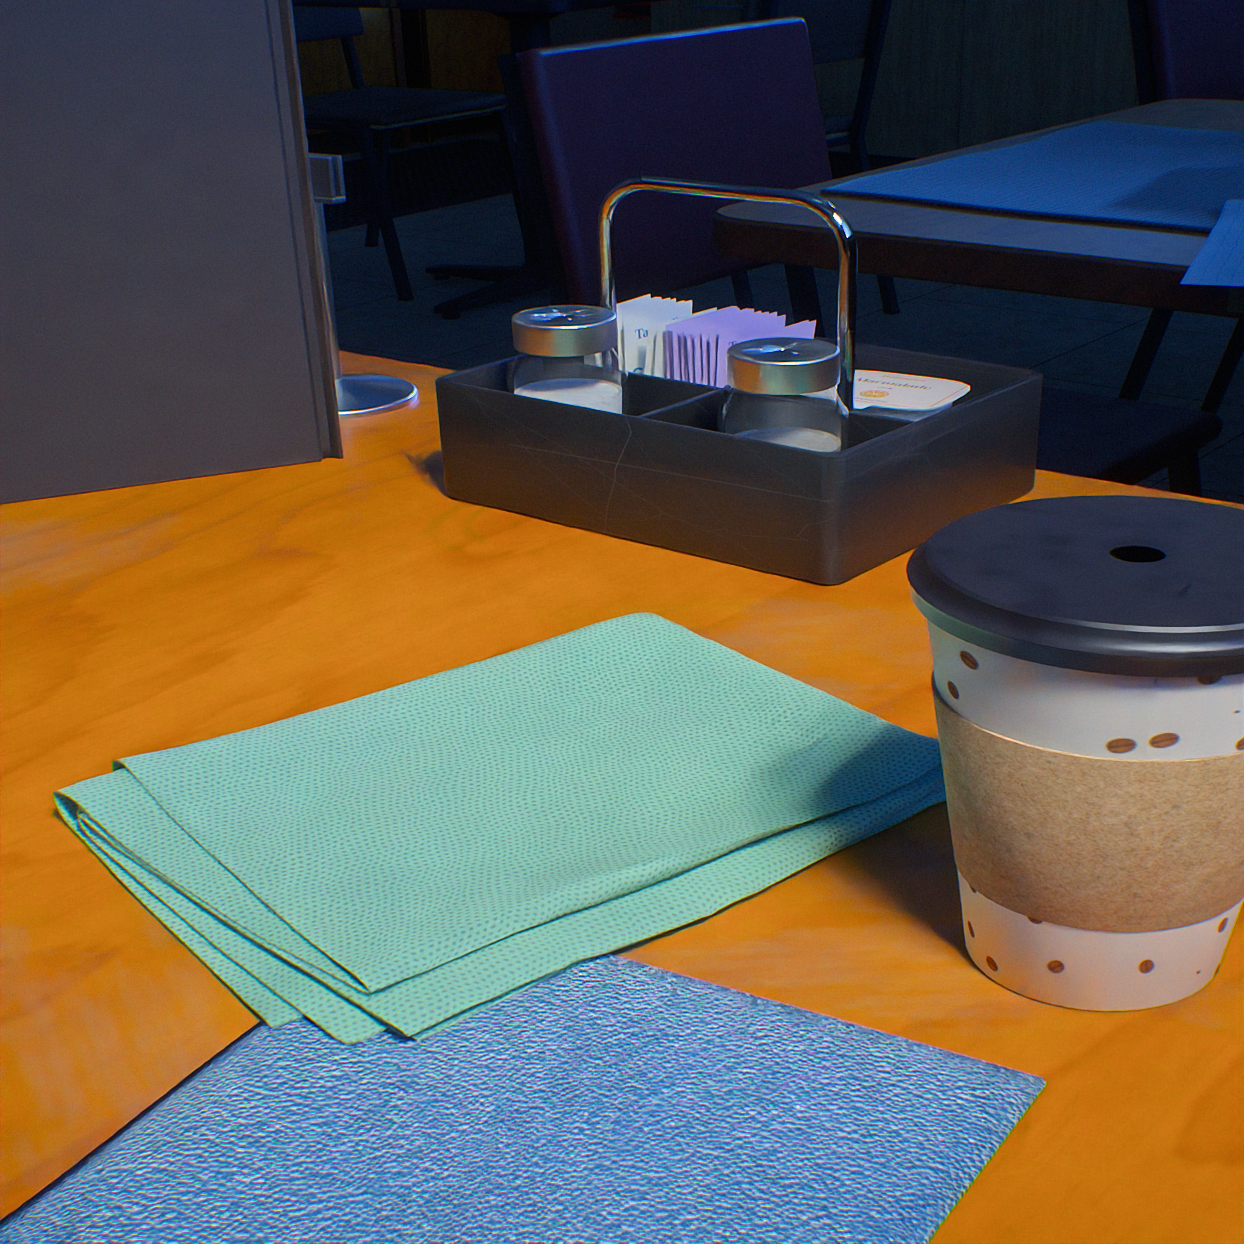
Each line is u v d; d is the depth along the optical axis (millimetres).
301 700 544
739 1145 348
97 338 699
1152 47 2356
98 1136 359
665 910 421
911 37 4922
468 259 4376
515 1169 344
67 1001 402
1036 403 680
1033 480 697
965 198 1269
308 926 413
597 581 627
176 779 476
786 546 618
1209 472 2797
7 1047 387
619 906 422
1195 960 386
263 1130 357
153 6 651
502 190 5227
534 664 534
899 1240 323
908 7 4889
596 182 1575
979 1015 391
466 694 520
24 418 703
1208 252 1101
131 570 646
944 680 369
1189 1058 375
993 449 666
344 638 586
